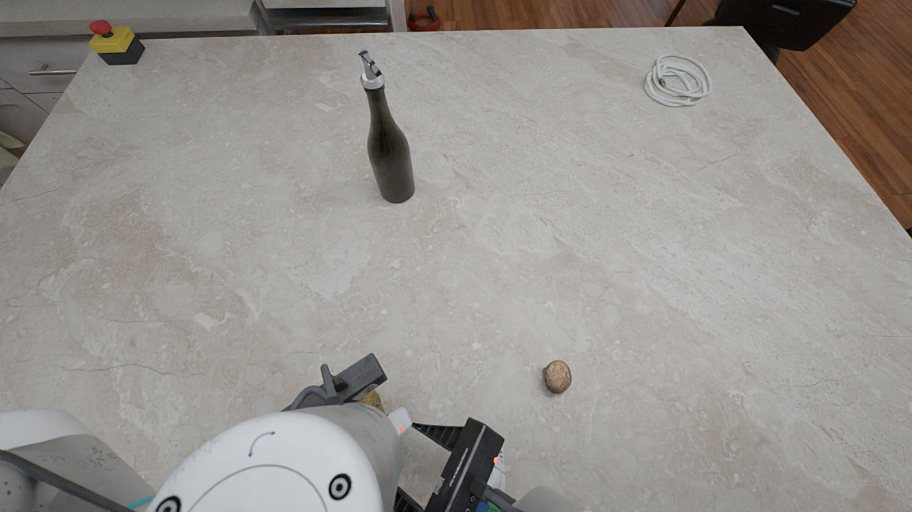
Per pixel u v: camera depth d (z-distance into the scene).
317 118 0.733
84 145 0.679
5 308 0.524
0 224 0.591
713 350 0.529
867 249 0.624
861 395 0.504
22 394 0.470
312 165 0.673
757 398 0.498
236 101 0.750
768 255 0.611
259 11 0.913
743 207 0.659
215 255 0.577
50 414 0.182
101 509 0.156
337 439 0.143
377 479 0.146
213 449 0.135
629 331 0.539
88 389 0.476
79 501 0.153
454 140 0.716
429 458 0.451
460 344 0.522
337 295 0.551
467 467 0.263
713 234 0.628
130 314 0.526
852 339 0.544
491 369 0.506
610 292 0.569
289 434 0.139
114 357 0.496
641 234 0.623
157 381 0.484
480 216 0.630
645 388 0.500
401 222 0.619
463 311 0.546
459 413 0.477
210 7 0.865
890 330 0.553
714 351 0.528
